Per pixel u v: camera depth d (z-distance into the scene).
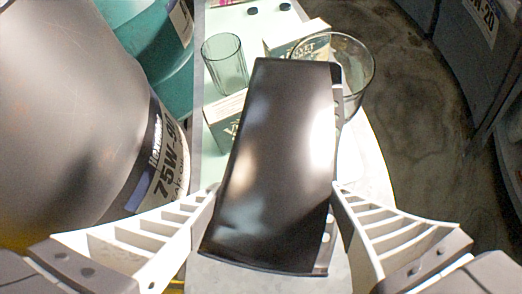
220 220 0.097
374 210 0.053
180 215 0.088
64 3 0.269
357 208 0.064
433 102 0.596
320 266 0.071
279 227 0.085
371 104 0.811
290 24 0.455
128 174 0.310
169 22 0.825
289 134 0.119
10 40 0.188
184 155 0.525
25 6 0.207
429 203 0.313
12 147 0.185
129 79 0.385
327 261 0.072
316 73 0.147
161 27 0.804
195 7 0.676
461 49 0.441
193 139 0.355
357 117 0.257
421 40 0.836
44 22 0.229
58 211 0.230
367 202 0.062
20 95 0.194
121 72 0.365
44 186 0.212
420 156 0.502
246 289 0.160
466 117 0.364
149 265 0.050
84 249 0.064
